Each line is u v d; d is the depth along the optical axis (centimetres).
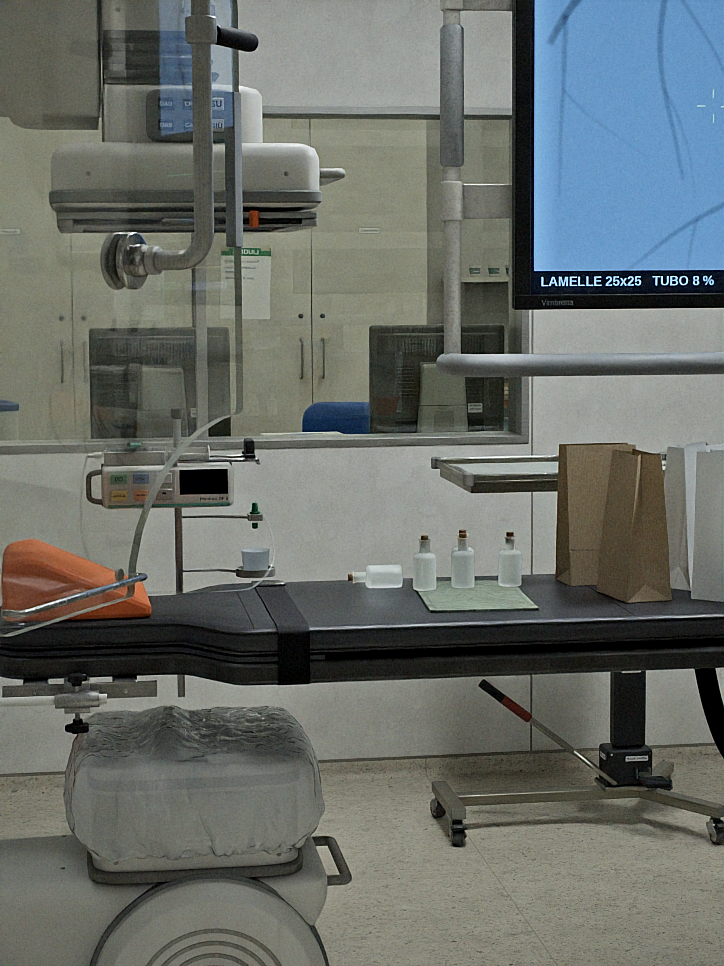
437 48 519.3
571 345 533.6
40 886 301.4
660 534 313.2
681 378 539.3
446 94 343.1
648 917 419.0
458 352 348.9
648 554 314.1
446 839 478.1
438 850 469.0
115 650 299.6
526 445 534.7
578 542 329.5
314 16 513.5
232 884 298.6
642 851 467.0
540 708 543.4
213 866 301.3
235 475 523.4
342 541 529.8
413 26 517.7
